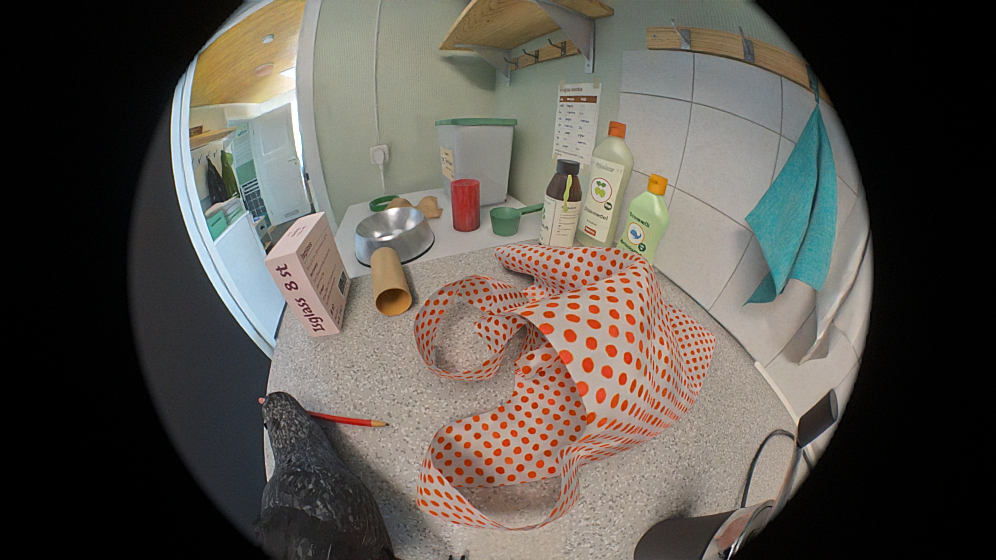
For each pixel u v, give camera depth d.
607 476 0.118
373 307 0.267
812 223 0.061
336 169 0.658
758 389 0.136
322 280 0.208
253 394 0.176
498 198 0.689
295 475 0.051
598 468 0.126
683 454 0.115
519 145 0.693
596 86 0.342
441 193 0.784
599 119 0.379
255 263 0.979
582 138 0.439
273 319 1.096
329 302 0.216
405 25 0.423
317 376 0.176
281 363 0.174
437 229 0.550
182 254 0.079
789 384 0.096
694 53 0.133
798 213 0.079
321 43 0.323
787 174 0.085
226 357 0.144
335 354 0.203
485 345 0.233
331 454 0.095
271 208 2.456
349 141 0.623
